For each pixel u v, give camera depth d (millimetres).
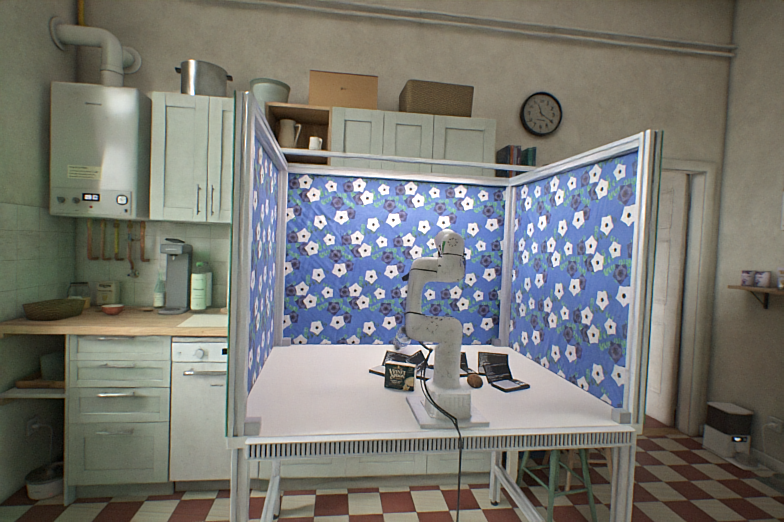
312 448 1029
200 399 2037
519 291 1997
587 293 1480
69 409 1960
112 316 2176
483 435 1097
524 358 1884
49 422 2298
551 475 1947
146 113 2284
